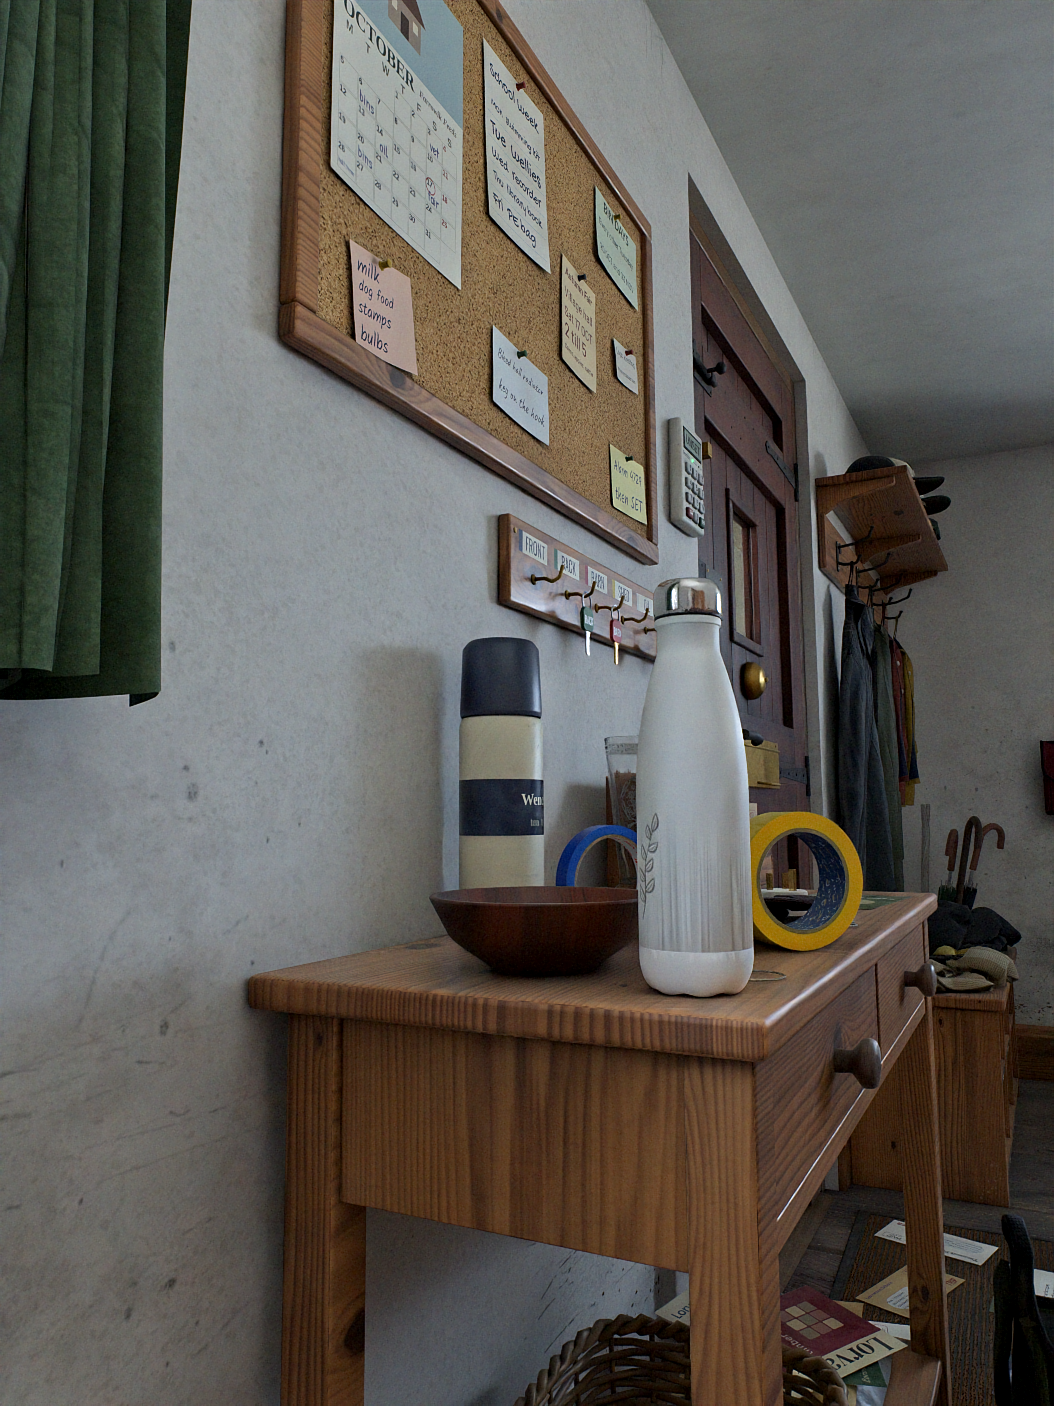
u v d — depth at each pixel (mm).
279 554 762
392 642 888
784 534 2501
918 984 1116
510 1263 1009
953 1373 1638
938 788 3685
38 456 471
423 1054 659
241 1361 679
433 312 961
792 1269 2022
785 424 2564
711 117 1916
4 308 472
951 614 3724
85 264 511
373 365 852
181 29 626
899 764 3223
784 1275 1993
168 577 662
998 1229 2215
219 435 712
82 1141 580
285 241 777
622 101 1513
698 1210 560
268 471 756
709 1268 554
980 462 3732
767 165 2059
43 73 498
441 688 957
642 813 624
